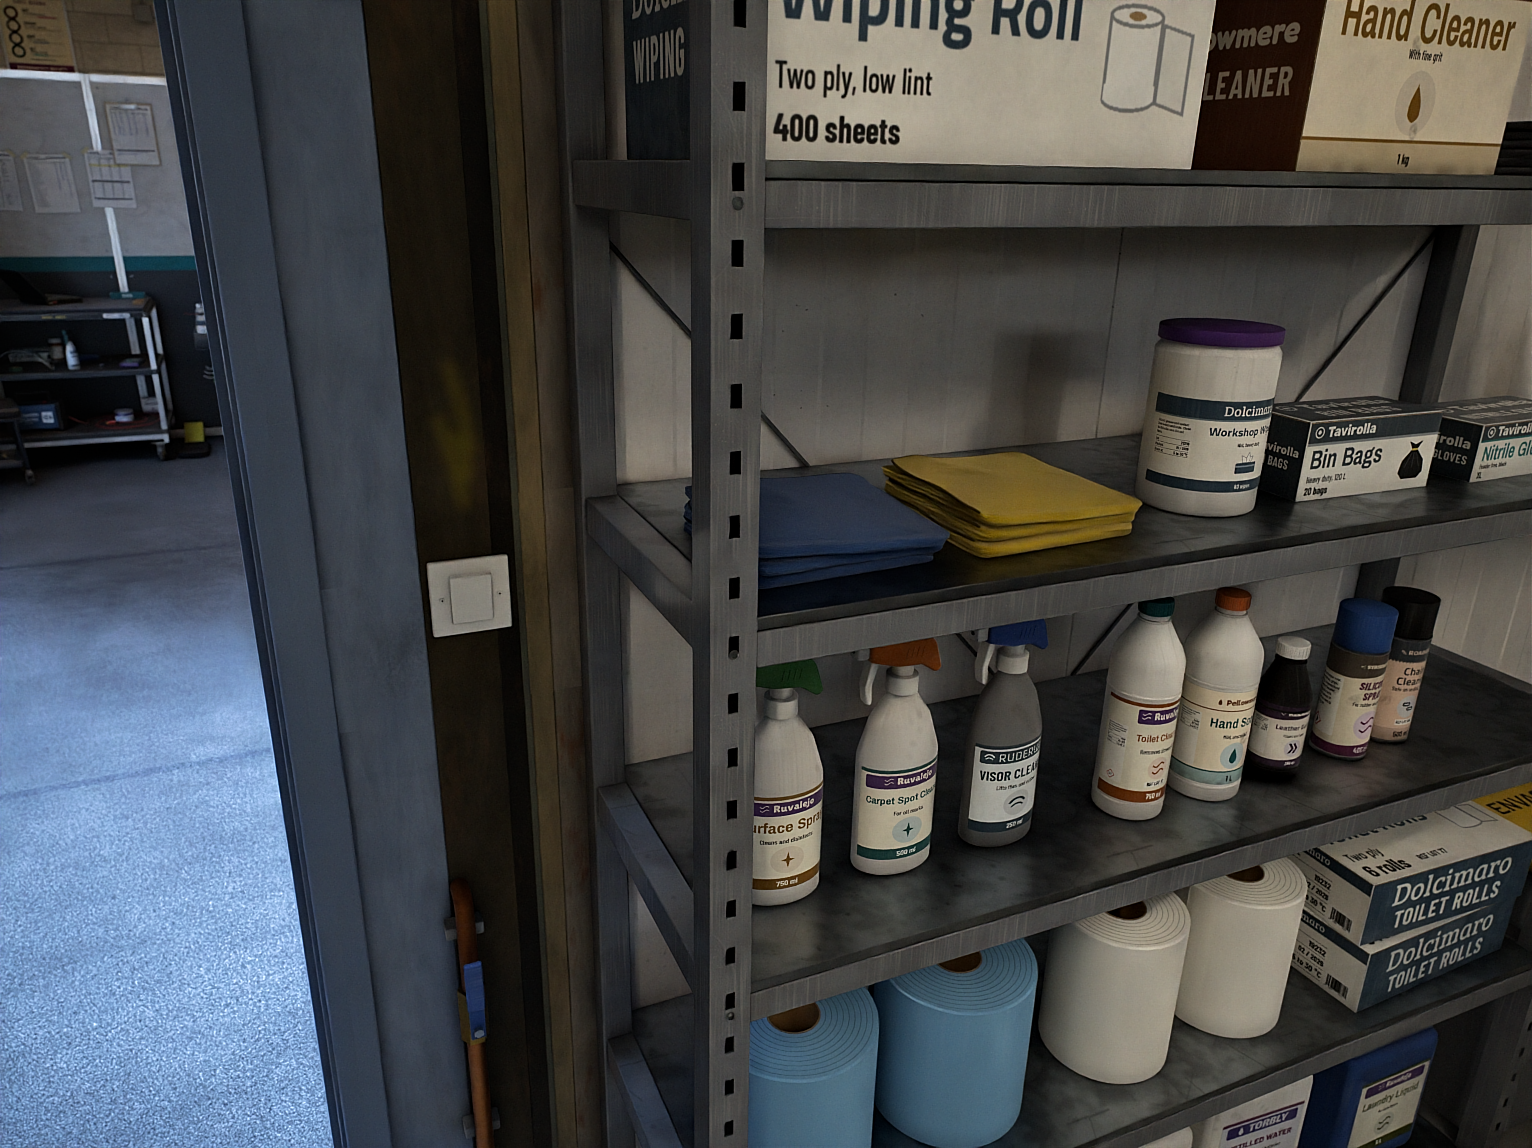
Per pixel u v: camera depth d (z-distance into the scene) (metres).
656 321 1.182
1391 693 1.410
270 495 1.067
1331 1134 1.692
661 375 1.204
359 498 1.115
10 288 6.029
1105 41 0.876
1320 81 0.981
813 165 0.761
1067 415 1.455
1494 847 1.530
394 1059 1.352
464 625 1.196
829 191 0.771
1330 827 1.282
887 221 0.797
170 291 6.340
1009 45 0.843
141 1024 2.135
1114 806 1.250
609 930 1.372
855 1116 1.165
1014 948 1.309
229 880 2.563
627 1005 1.424
